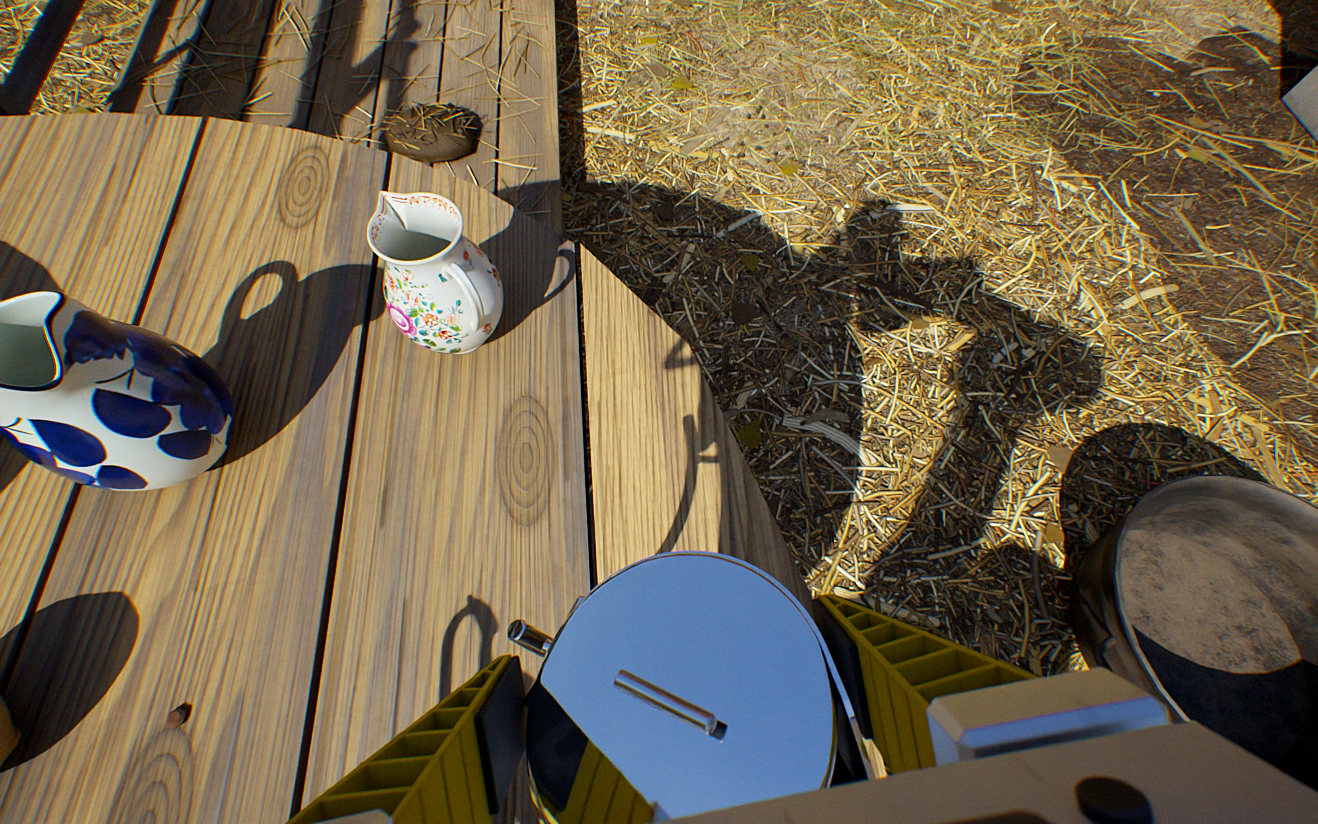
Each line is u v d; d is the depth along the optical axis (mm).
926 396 1089
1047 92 1492
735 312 1143
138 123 433
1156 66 1565
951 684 103
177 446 279
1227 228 1319
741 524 328
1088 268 1249
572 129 1343
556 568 312
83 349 237
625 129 1353
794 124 1393
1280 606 942
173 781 263
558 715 147
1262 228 1324
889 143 1384
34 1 1416
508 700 143
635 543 320
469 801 117
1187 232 1308
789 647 141
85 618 289
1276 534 912
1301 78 1569
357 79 1245
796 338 1128
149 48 1243
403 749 120
